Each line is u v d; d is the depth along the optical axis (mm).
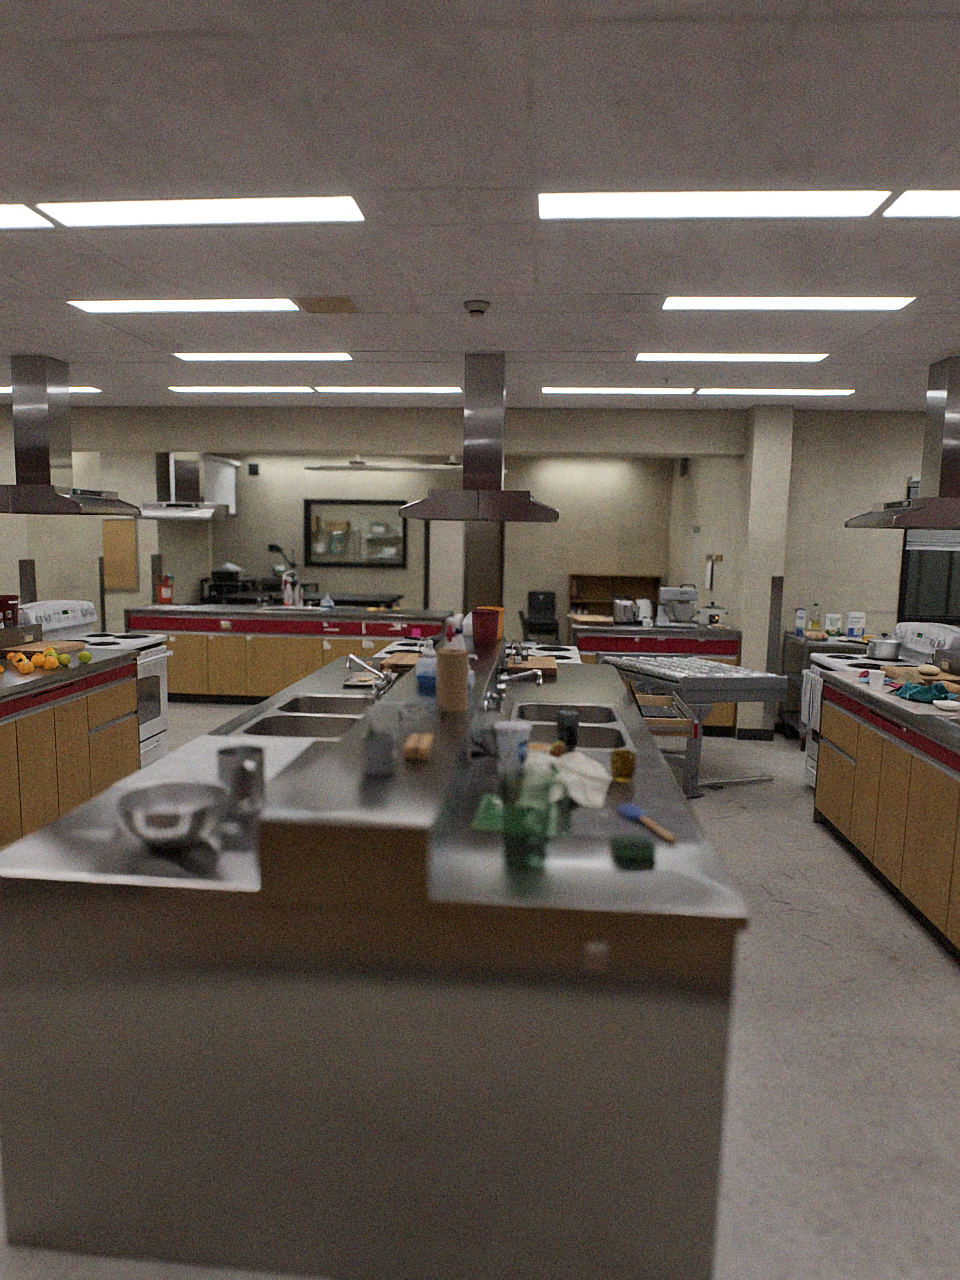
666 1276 1734
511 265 3329
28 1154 1827
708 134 2216
